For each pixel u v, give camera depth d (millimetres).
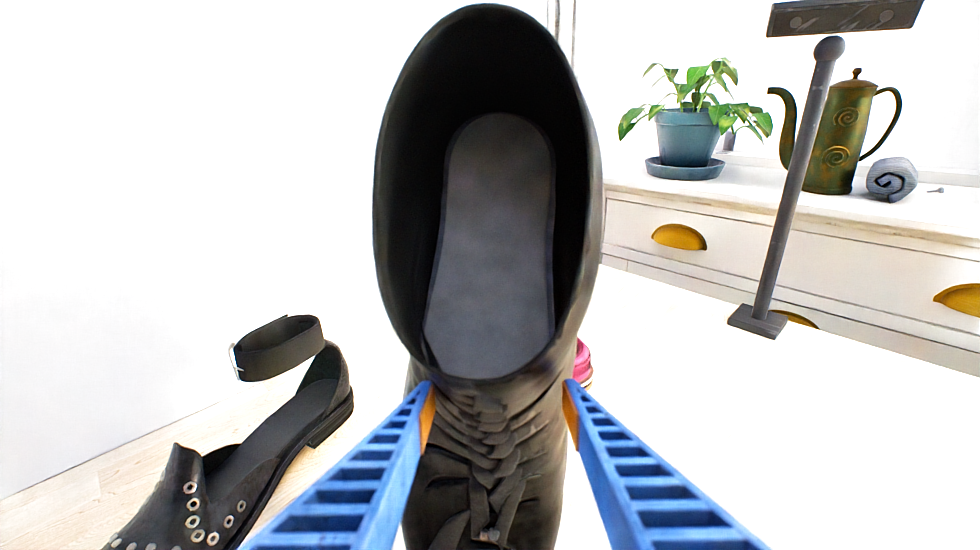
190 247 415
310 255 504
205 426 441
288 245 482
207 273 432
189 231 411
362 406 461
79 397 386
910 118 725
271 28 413
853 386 468
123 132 358
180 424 444
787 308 698
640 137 1058
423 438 138
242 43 400
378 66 499
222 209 426
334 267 530
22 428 364
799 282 674
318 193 490
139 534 295
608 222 879
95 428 401
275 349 350
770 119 711
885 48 719
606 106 1094
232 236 439
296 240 487
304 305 515
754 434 410
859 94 597
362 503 99
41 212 337
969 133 684
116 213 369
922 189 666
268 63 419
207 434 430
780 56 819
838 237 622
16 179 323
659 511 90
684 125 736
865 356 516
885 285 601
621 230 864
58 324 362
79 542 330
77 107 335
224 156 415
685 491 97
